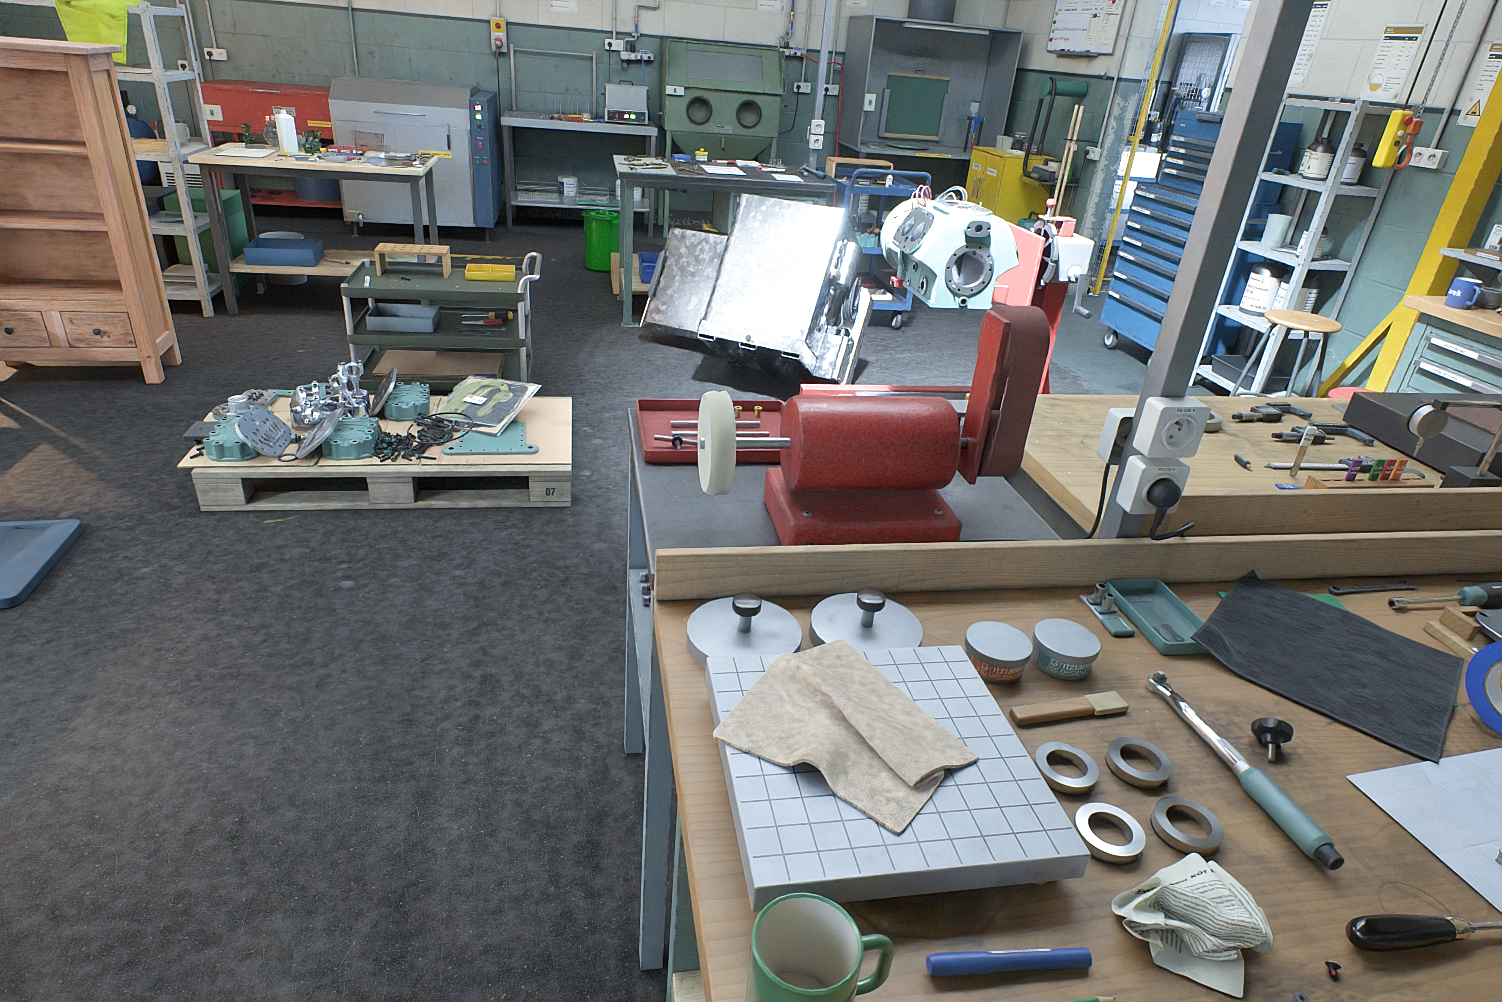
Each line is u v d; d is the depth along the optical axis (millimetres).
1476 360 2950
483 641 2408
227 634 2347
